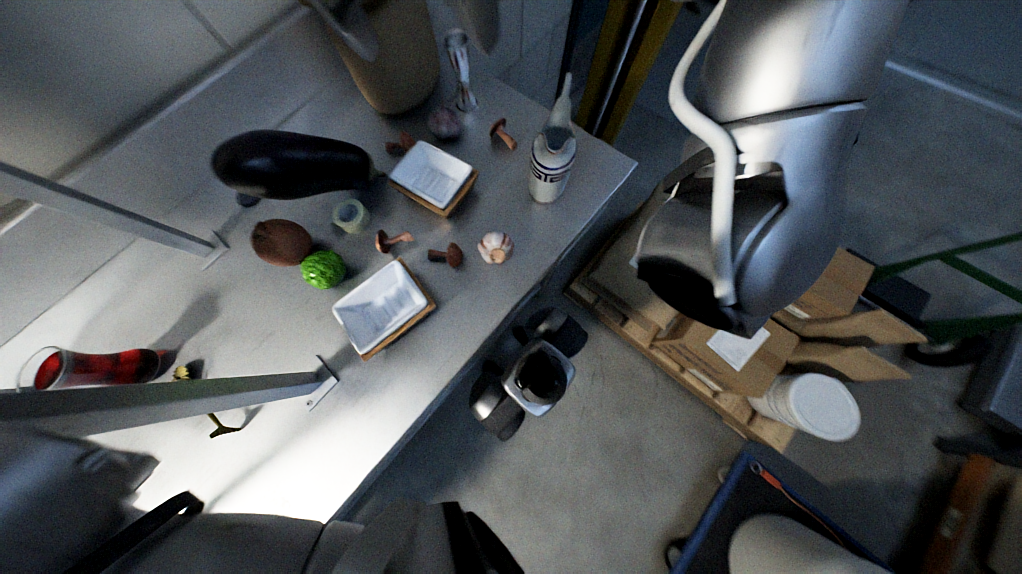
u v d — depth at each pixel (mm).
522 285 375
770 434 939
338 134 481
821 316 788
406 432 335
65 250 396
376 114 488
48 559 83
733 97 118
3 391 355
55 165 355
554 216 402
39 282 397
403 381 350
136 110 377
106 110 358
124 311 411
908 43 1549
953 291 1157
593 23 1317
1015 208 1237
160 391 195
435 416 1169
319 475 326
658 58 1658
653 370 1156
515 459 1100
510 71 918
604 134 1020
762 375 815
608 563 983
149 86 372
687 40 1670
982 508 859
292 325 384
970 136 1356
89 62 328
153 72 367
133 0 324
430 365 353
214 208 454
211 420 354
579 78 1574
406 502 160
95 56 328
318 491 321
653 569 969
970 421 1023
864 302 1086
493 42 152
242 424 350
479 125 462
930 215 1257
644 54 742
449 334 363
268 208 446
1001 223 1223
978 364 1074
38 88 314
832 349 856
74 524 88
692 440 1073
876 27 93
